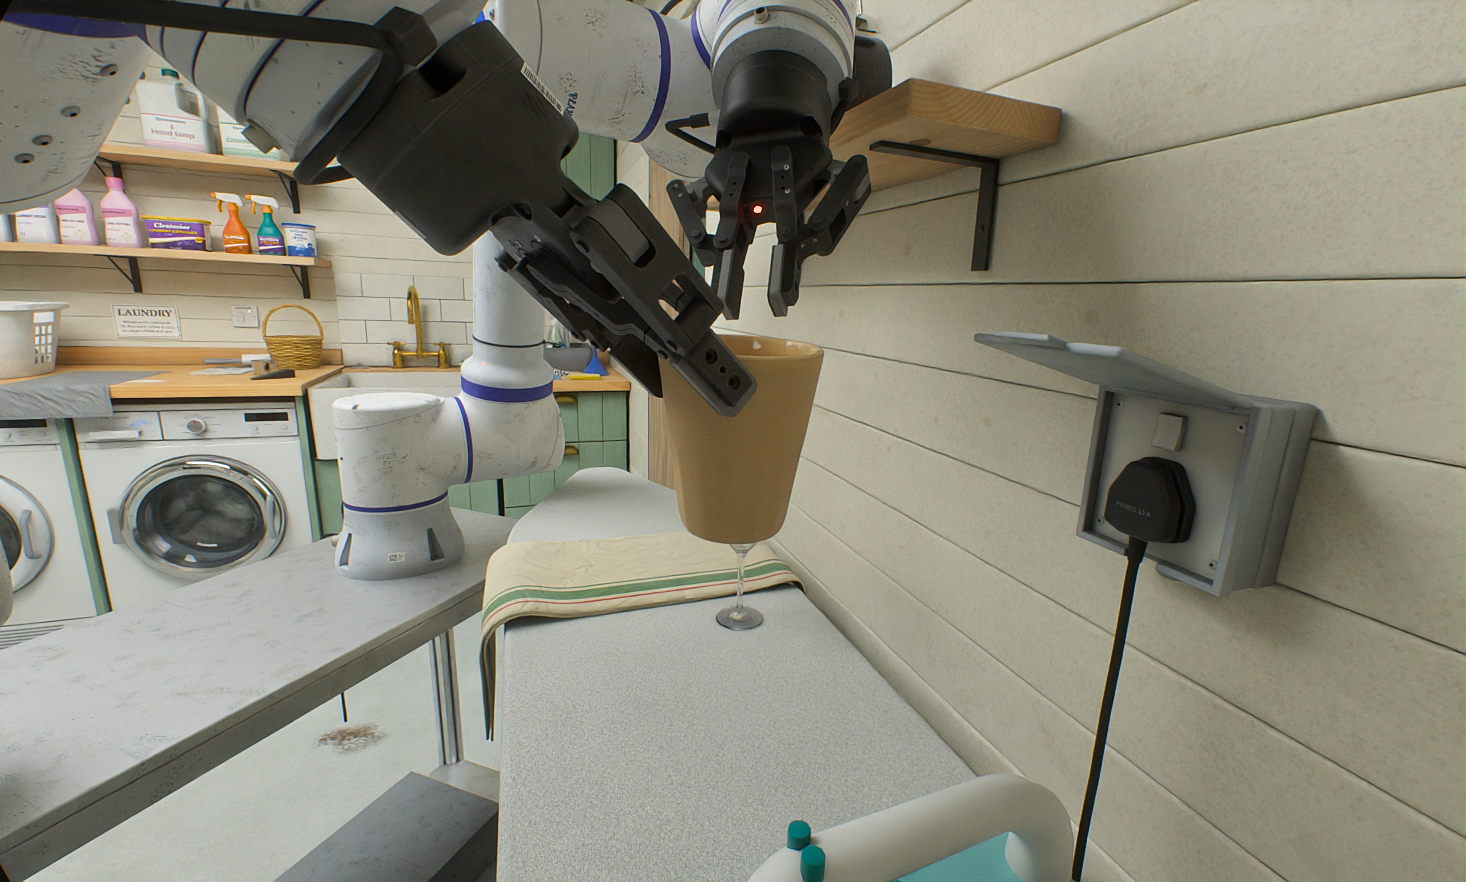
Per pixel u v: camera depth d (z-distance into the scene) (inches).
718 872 16.58
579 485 49.83
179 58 7.07
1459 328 11.92
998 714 24.33
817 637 28.65
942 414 26.82
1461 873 12.11
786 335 41.95
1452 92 11.83
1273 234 14.76
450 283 109.16
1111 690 16.71
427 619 36.37
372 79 7.19
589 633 28.13
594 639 27.65
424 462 40.09
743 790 19.43
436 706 56.96
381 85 7.20
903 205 28.95
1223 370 15.95
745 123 15.32
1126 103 18.12
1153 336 17.68
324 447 87.15
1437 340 12.22
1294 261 14.39
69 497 79.18
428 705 75.00
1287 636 14.87
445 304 109.60
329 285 103.16
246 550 86.60
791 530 42.64
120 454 80.12
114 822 23.31
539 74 16.96
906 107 18.16
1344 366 13.61
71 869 51.91
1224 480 14.34
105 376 83.24
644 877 16.35
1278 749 15.16
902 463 29.83
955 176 25.28
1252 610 15.56
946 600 27.11
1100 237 19.14
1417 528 12.62
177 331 97.06
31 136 8.80
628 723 22.28
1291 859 15.01
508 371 41.87
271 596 36.82
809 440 39.34
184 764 25.34
